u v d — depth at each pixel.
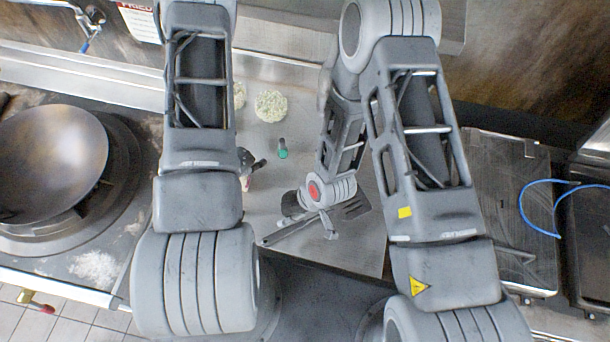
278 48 1.104
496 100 1.086
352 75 0.504
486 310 0.367
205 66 0.466
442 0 0.661
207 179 0.399
